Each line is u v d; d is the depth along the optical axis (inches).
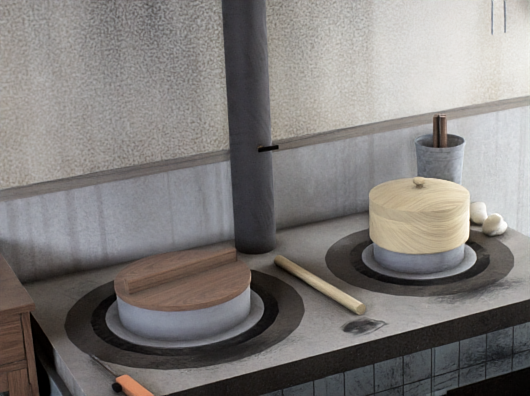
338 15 119.93
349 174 126.41
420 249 110.18
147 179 116.13
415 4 123.59
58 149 111.14
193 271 104.76
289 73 119.48
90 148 112.50
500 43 129.92
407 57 125.14
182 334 100.05
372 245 118.71
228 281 103.20
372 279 111.09
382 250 112.97
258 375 95.17
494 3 127.95
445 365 103.68
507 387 107.04
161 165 116.25
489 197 135.86
